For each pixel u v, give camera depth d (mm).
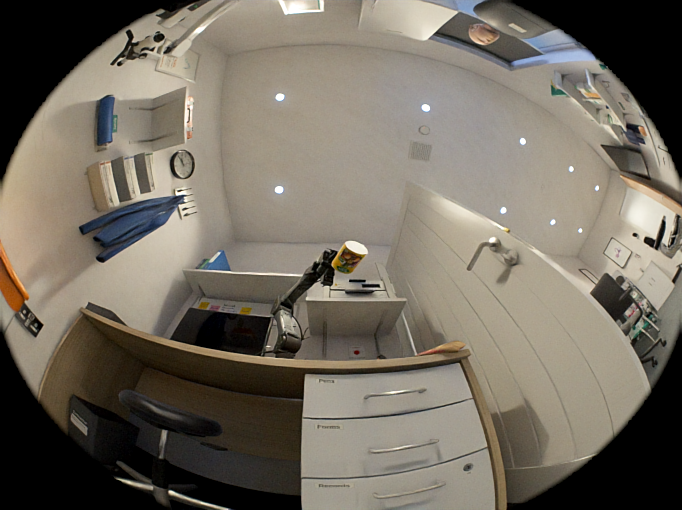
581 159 1283
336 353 1007
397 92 1202
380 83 1148
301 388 549
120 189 543
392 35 616
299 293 866
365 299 933
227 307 1233
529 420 202
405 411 307
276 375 448
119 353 494
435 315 887
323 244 2177
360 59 973
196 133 1051
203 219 1452
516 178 1668
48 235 201
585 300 207
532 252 379
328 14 368
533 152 1421
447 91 1140
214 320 918
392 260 1627
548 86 519
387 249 2155
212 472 242
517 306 419
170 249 1072
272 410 603
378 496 95
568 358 205
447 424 260
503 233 490
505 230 494
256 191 1791
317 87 1174
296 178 1735
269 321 967
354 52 916
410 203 1271
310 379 383
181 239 1187
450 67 939
